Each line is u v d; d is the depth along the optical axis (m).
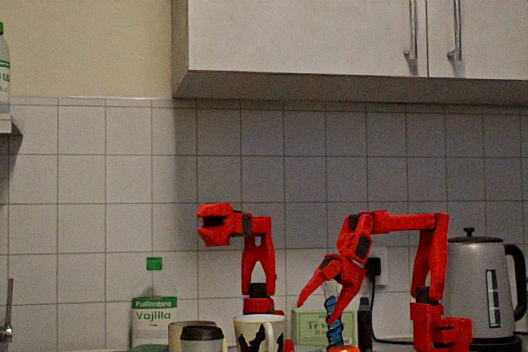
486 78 1.548
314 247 1.762
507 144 1.885
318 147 1.779
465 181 1.854
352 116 1.801
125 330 1.659
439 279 1.294
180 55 1.538
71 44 1.678
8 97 1.524
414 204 1.822
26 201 1.630
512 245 1.659
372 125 1.811
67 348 1.631
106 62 1.692
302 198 1.763
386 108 1.821
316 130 1.780
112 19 1.701
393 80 1.543
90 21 1.690
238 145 1.738
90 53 1.686
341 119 1.795
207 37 1.428
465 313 1.556
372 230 1.257
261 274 1.732
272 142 1.755
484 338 1.538
